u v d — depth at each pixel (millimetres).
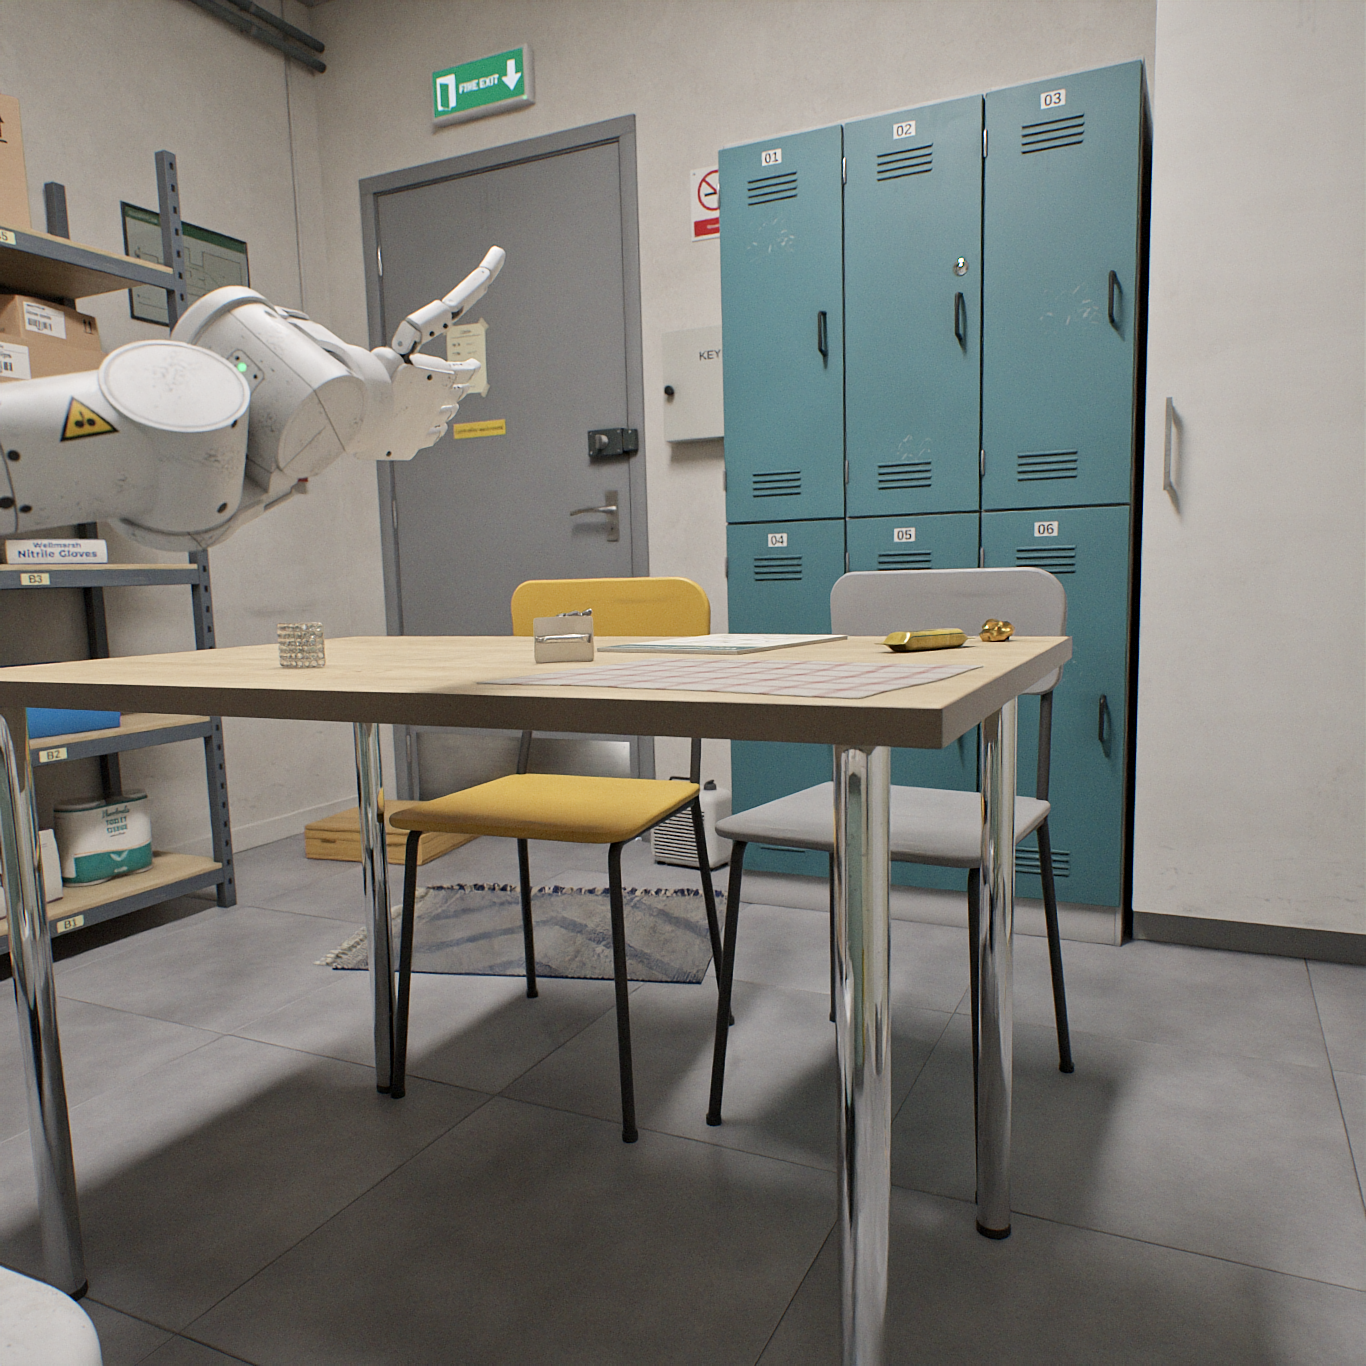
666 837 3042
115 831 2632
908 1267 1278
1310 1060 1777
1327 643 2087
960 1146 1542
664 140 3056
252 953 2437
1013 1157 1509
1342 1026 1901
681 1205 1418
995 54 2653
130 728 2523
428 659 1197
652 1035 1944
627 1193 1449
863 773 742
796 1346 1153
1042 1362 1120
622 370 3206
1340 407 2029
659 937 2452
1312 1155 1494
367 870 1702
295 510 3548
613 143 3127
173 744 3156
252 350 646
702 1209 1407
